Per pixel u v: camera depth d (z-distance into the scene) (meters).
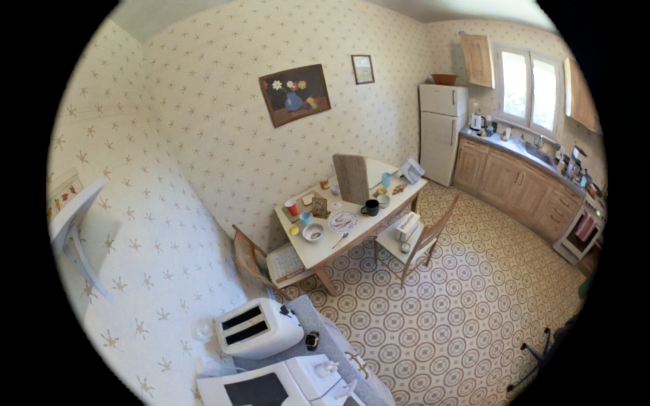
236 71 0.778
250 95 0.909
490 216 1.350
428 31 1.269
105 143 0.162
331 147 1.419
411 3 0.737
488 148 1.206
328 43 0.966
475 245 1.187
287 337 0.347
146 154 0.452
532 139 0.795
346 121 1.381
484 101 1.257
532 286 0.452
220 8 0.437
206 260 0.694
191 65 0.584
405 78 1.500
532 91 0.503
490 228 1.236
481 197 1.565
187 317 0.310
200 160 0.903
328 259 0.918
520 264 0.718
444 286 1.029
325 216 1.076
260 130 1.055
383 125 1.624
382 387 0.403
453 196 1.836
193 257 0.588
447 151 1.721
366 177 0.936
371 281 1.316
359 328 0.982
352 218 1.018
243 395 0.110
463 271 1.050
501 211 1.299
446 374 0.392
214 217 1.111
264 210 1.334
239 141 1.008
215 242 0.925
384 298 1.147
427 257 1.129
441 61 1.468
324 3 0.738
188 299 0.381
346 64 1.127
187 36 0.442
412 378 0.490
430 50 1.484
